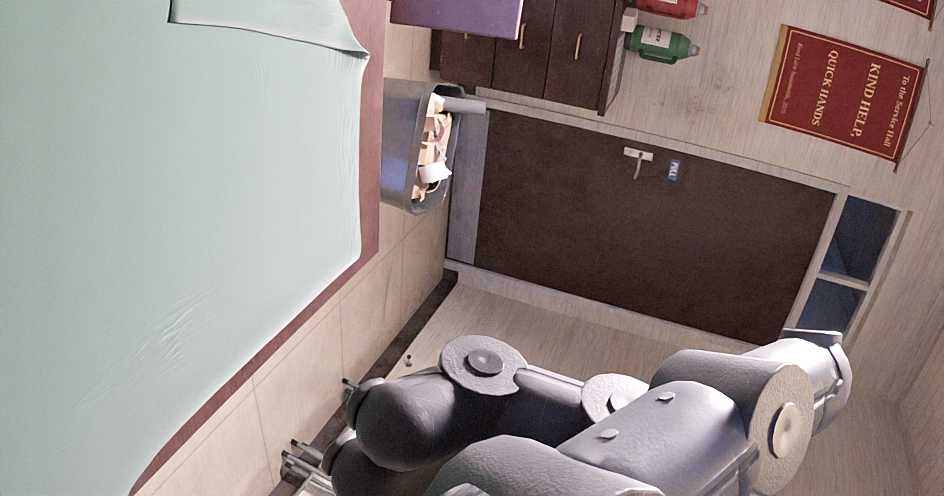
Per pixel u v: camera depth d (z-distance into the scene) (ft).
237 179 1.894
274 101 1.972
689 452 0.211
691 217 10.107
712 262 10.315
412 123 5.448
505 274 11.988
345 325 8.689
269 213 2.117
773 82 8.593
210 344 1.951
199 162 1.699
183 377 1.841
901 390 9.866
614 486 0.180
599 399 0.326
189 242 1.741
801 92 8.477
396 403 0.298
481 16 3.505
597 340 11.256
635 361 10.806
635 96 9.557
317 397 8.349
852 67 8.011
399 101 5.460
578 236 11.051
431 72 9.302
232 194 1.889
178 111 1.558
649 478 0.201
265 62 1.866
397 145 5.531
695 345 11.148
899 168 8.357
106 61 1.266
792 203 9.333
